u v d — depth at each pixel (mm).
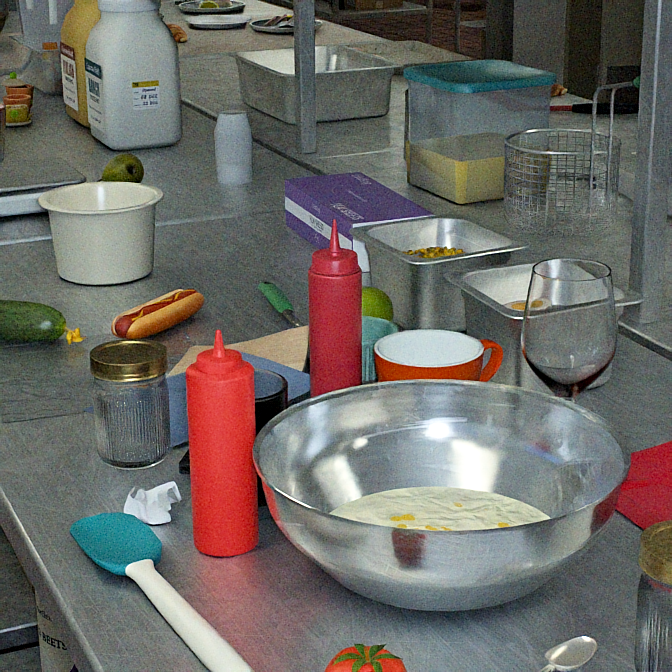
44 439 1501
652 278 1794
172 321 1797
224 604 1188
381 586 1126
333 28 4201
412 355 1578
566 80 7187
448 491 1332
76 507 1355
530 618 1163
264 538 1294
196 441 1236
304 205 2160
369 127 2922
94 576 1233
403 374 1486
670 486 1375
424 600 1134
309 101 2680
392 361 1490
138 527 1284
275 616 1170
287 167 2609
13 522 1336
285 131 2895
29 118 2980
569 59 7150
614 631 1144
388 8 9661
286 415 1287
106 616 1172
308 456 1308
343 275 1480
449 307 1761
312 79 2670
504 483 1325
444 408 1355
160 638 1141
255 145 2779
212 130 2910
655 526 1064
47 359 1717
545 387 1581
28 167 2406
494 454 1341
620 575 1226
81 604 1190
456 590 1111
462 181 2336
